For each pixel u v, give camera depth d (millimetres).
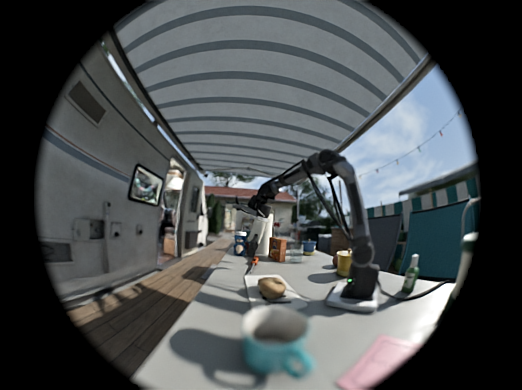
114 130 558
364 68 379
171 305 698
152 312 493
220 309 202
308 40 352
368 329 76
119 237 748
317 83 713
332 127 1195
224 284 332
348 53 329
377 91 504
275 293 261
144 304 530
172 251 2102
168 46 321
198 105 1091
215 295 258
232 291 295
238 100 1046
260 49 499
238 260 614
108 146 543
